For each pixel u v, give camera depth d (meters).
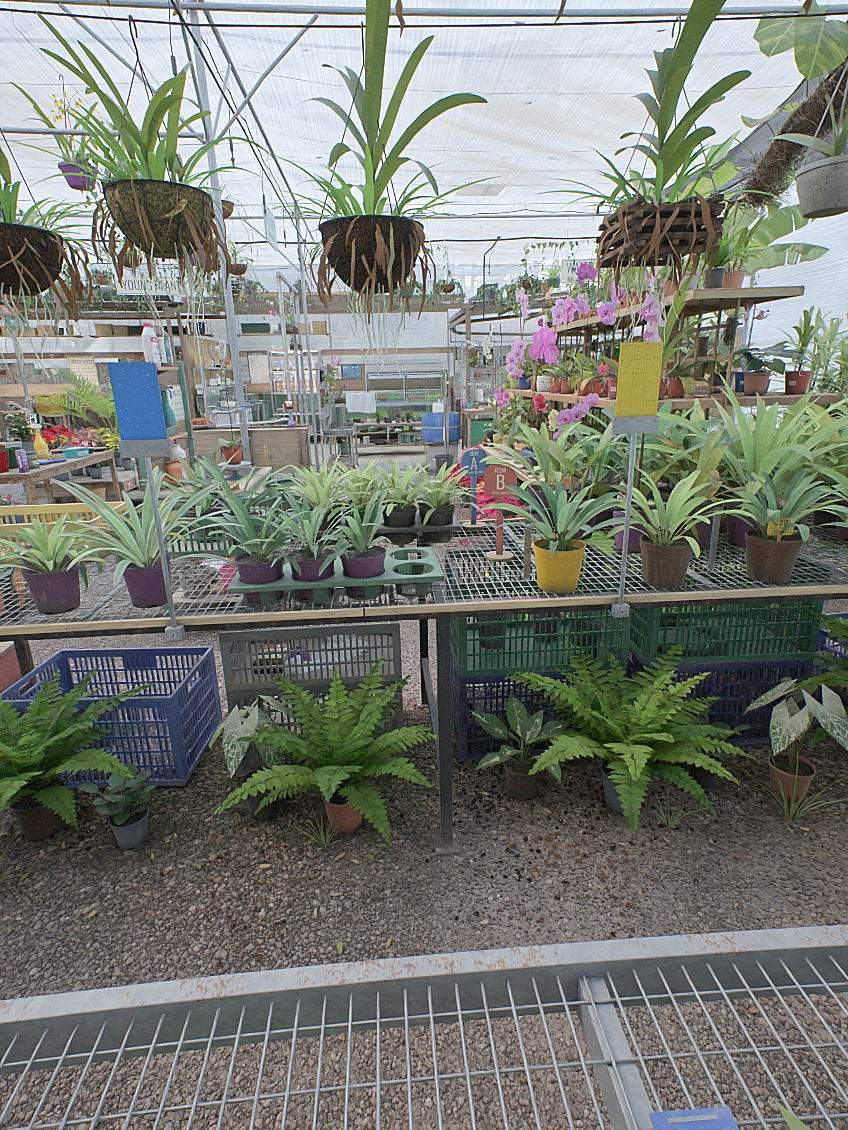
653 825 1.919
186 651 2.416
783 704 1.916
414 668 2.958
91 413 12.808
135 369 1.340
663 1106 1.212
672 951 0.613
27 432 4.651
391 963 0.606
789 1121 0.289
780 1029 1.345
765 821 1.932
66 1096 1.253
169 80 1.101
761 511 1.669
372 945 1.543
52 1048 0.581
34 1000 0.585
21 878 1.780
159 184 1.164
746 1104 1.216
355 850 1.844
